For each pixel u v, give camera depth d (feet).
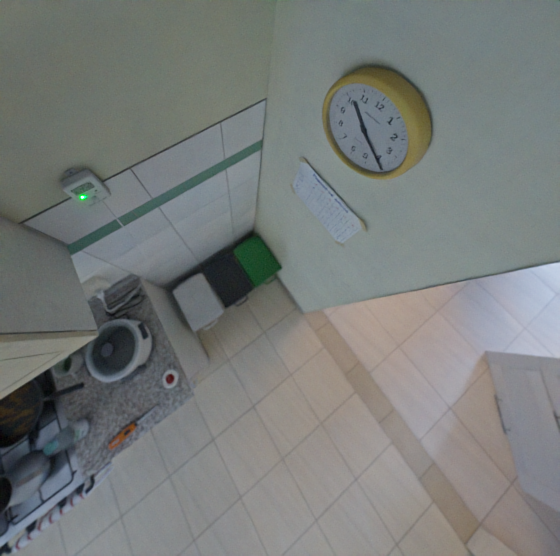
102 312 4.276
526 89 1.055
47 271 2.174
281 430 5.832
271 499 5.346
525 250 1.375
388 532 5.110
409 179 1.772
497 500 5.278
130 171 2.465
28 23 1.284
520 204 1.285
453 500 5.290
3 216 2.061
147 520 5.244
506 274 7.238
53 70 1.497
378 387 6.150
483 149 1.298
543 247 1.296
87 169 2.123
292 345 6.567
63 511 3.721
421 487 5.383
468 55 1.156
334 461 5.586
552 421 4.922
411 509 5.245
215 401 6.088
